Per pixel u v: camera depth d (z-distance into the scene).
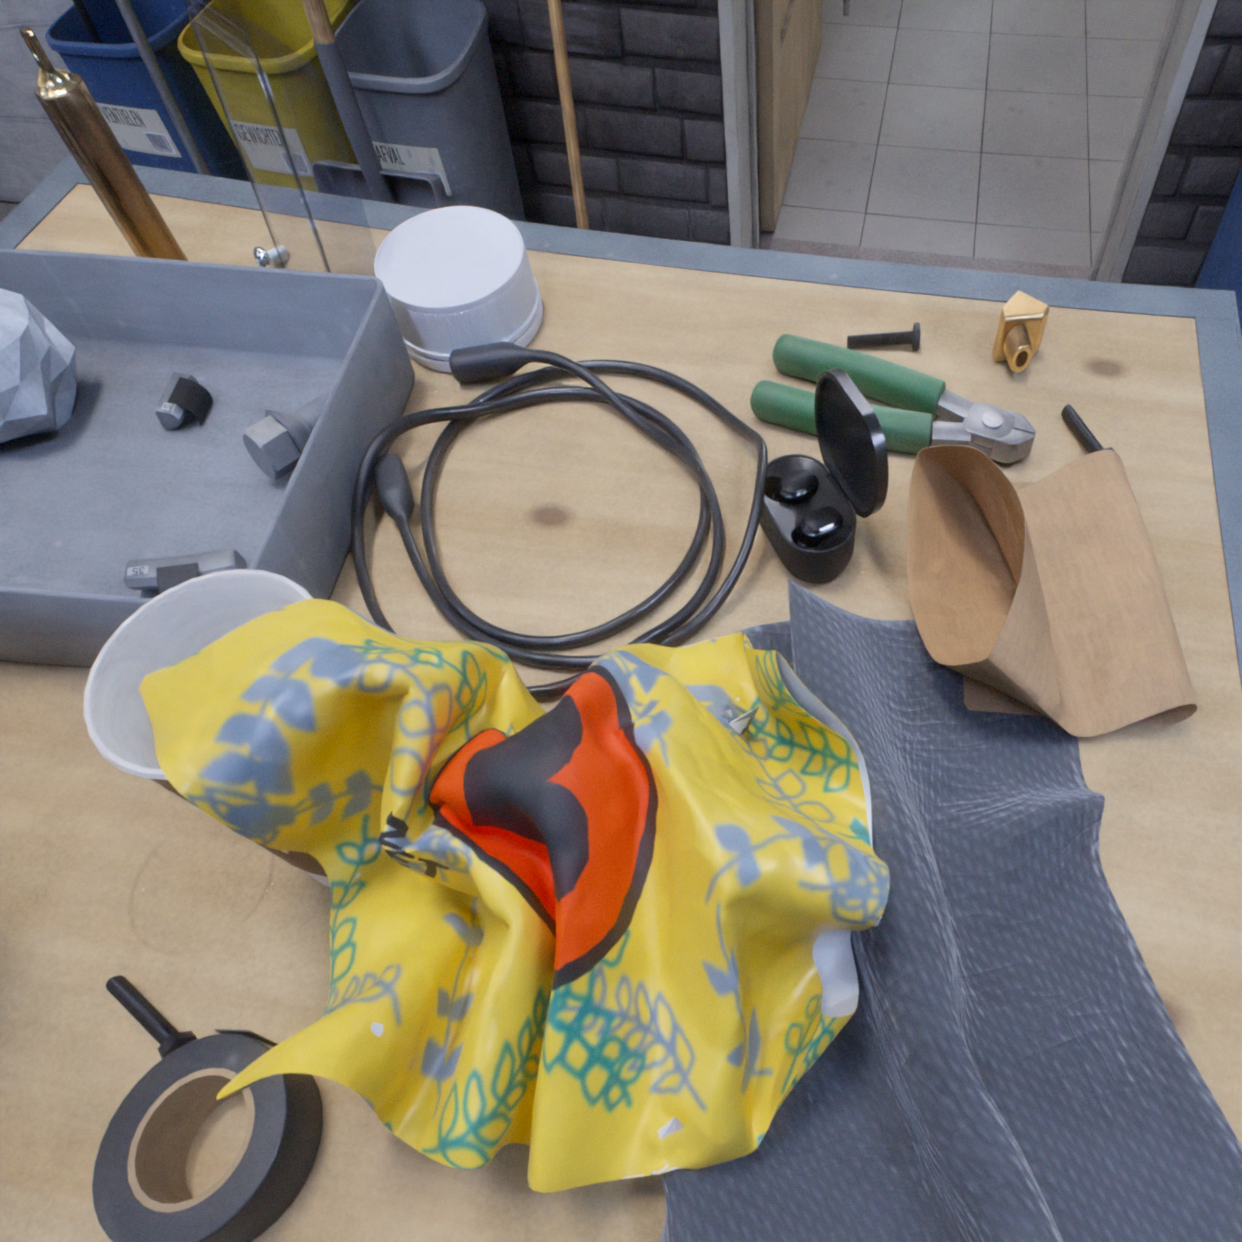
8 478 0.352
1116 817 0.279
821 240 1.748
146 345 0.389
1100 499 0.320
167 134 1.377
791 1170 0.227
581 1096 0.196
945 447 0.302
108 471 0.354
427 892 0.231
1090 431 0.357
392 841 0.202
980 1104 0.203
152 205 0.402
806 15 1.833
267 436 0.335
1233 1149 0.229
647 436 0.370
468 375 0.380
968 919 0.259
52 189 0.459
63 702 0.305
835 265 0.427
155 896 0.269
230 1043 0.227
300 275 0.356
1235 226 1.256
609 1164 0.207
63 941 0.262
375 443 0.338
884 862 0.226
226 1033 0.229
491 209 1.418
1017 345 0.372
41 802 0.286
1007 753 0.289
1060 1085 0.238
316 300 0.364
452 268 0.381
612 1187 0.228
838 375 0.298
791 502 0.326
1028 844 0.259
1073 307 0.408
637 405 0.371
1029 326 0.376
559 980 0.189
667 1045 0.211
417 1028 0.199
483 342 0.383
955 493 0.332
